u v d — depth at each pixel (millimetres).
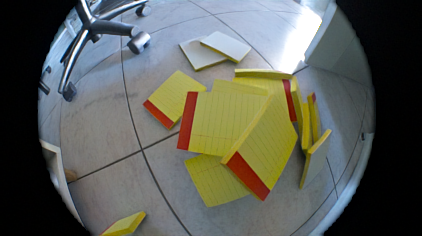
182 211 182
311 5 741
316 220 141
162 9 441
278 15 446
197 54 297
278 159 134
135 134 236
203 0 471
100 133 233
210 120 165
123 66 305
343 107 258
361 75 259
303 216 156
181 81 267
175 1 478
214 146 155
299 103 165
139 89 274
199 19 383
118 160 214
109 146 223
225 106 166
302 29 414
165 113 241
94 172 197
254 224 167
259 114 138
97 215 150
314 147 154
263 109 140
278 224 159
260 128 128
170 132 238
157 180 204
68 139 219
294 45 347
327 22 151
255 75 211
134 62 308
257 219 171
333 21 135
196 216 178
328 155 208
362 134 193
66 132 227
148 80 282
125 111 254
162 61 304
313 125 181
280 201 182
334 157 203
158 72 290
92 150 216
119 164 210
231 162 108
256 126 126
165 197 193
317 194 174
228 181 154
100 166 204
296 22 439
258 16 413
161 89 260
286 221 159
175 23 376
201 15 397
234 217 176
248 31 357
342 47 191
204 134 162
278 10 477
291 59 316
